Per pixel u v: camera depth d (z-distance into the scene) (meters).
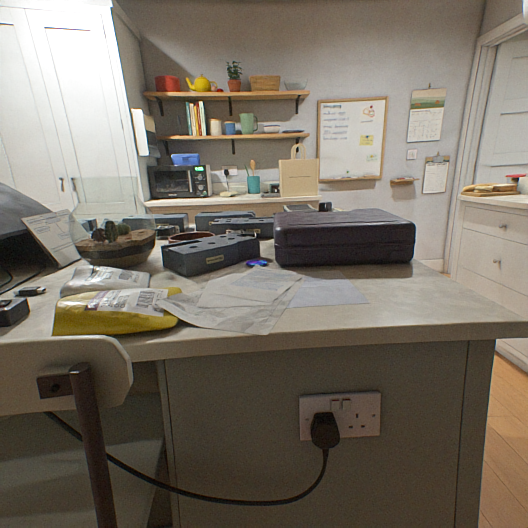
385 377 0.623
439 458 0.677
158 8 2.888
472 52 3.152
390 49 3.089
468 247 2.328
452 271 2.513
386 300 0.669
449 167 3.406
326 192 3.379
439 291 0.707
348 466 0.669
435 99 3.218
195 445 0.631
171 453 0.631
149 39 2.936
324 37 3.023
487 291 2.179
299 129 3.009
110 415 0.787
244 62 3.025
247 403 0.616
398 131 3.276
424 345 0.610
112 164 2.614
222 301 0.685
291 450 0.650
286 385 0.613
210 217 1.429
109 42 2.406
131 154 2.596
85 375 0.401
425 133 3.291
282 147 3.233
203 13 2.915
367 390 0.627
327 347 0.598
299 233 0.865
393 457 0.670
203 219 1.432
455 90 3.222
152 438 0.715
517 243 1.936
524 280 1.906
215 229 1.265
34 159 2.573
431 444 0.668
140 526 0.557
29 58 2.406
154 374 0.913
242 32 2.968
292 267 0.899
